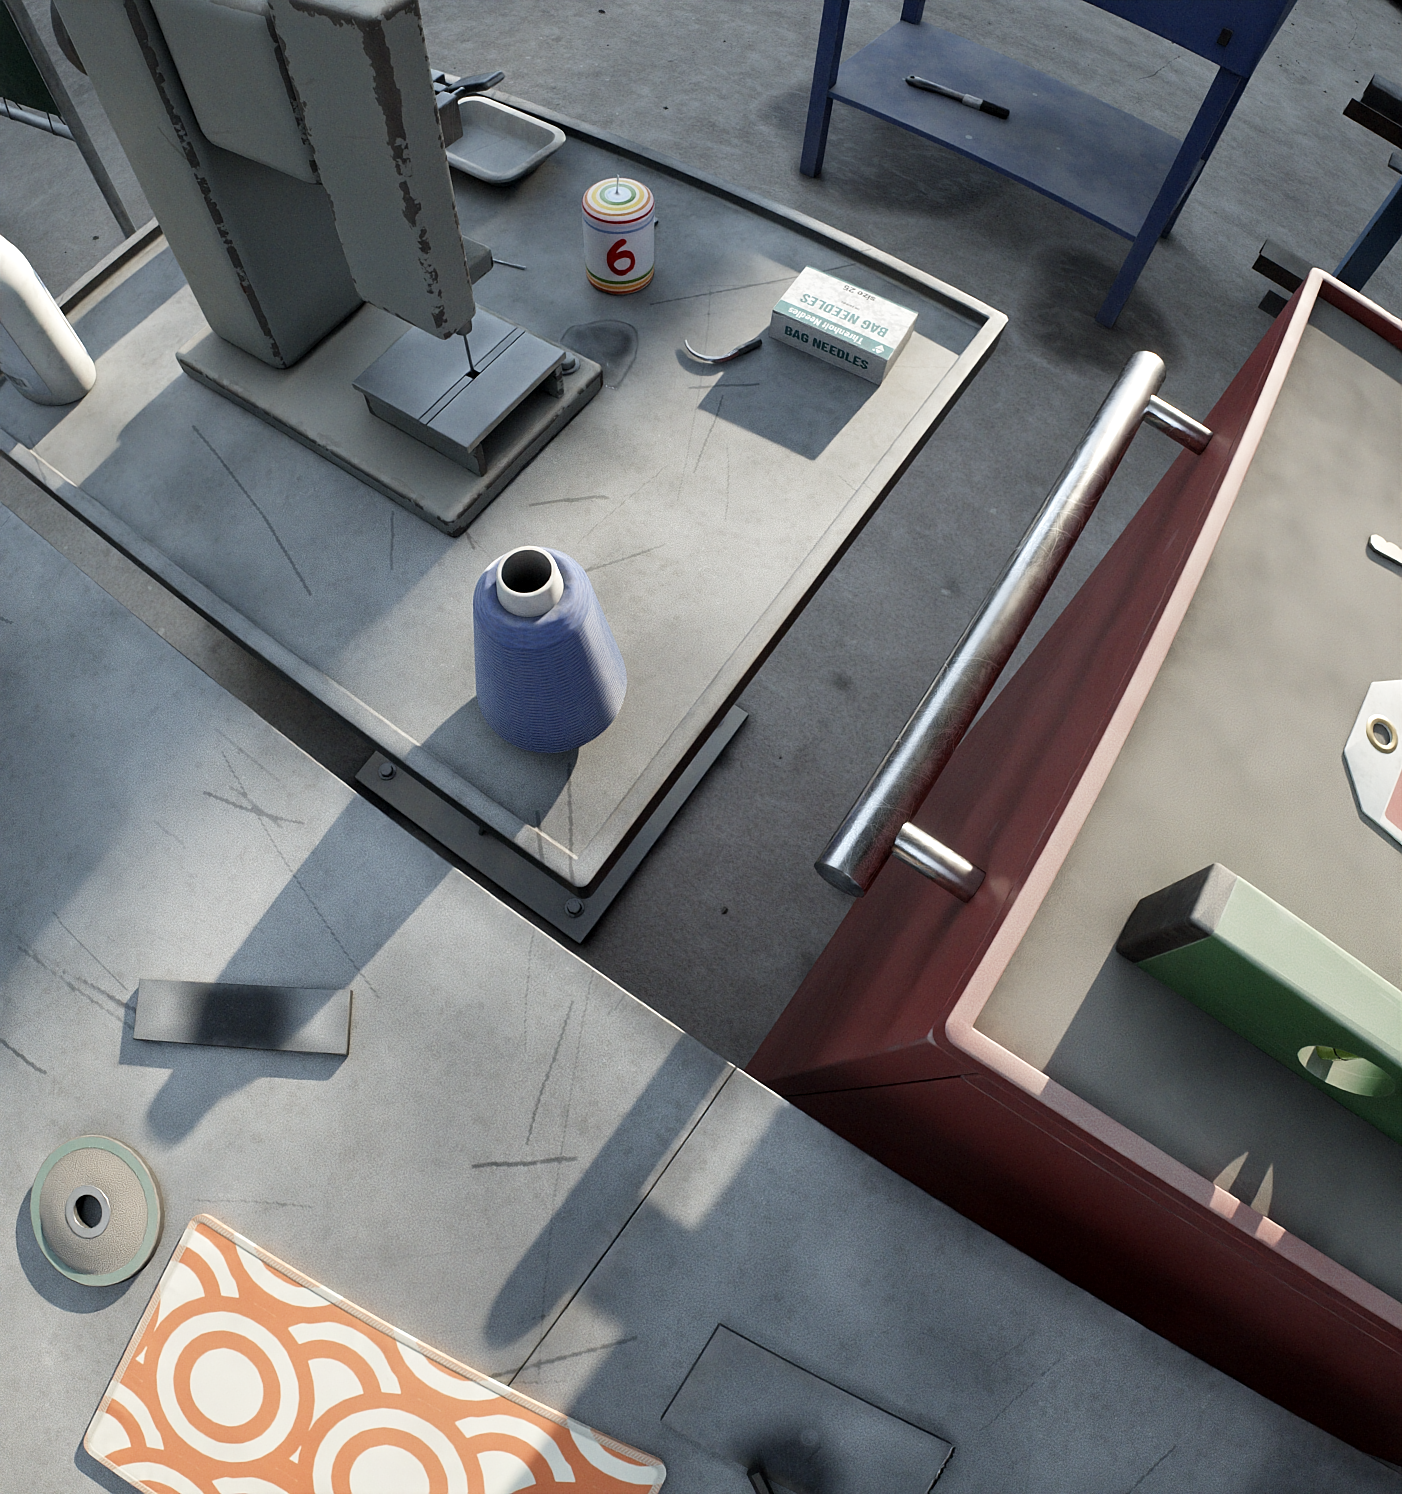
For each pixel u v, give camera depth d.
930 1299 0.386
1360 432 0.393
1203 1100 0.286
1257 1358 0.494
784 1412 0.362
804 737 1.365
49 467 0.563
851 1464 0.354
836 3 1.439
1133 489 1.550
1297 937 0.253
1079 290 1.726
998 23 2.116
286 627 0.537
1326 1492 0.347
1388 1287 0.262
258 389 0.573
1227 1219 0.263
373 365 0.538
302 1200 0.392
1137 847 0.316
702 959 1.251
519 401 0.534
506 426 0.564
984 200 1.814
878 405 0.607
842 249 0.653
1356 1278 0.255
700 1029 1.219
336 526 0.562
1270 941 0.253
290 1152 0.400
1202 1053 0.291
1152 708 0.335
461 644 0.535
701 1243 0.393
